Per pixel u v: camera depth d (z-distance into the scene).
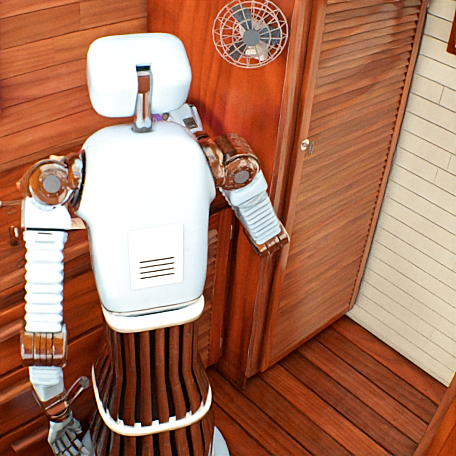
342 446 2.089
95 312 1.630
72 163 1.132
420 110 1.978
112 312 1.254
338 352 2.454
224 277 1.985
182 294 1.271
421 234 2.168
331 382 2.323
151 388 1.407
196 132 1.692
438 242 2.120
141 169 1.099
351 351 2.462
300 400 2.245
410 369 2.395
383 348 2.484
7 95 1.666
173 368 1.377
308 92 1.557
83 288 1.552
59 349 1.136
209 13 1.643
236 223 1.909
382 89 1.822
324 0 1.418
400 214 2.208
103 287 1.216
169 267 1.217
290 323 2.178
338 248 2.145
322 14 1.439
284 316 2.107
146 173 1.104
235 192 1.287
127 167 1.090
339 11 1.480
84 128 1.919
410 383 2.335
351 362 2.413
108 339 1.346
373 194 2.127
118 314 1.256
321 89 1.599
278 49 1.432
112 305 1.239
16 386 1.535
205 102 1.803
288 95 1.541
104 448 1.516
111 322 1.252
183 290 1.265
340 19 1.499
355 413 2.205
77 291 1.542
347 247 2.194
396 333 2.440
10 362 1.494
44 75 1.719
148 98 1.107
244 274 1.978
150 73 1.085
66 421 1.447
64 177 1.118
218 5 1.604
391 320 2.436
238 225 1.905
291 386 2.298
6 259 1.456
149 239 1.168
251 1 1.407
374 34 1.643
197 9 1.674
